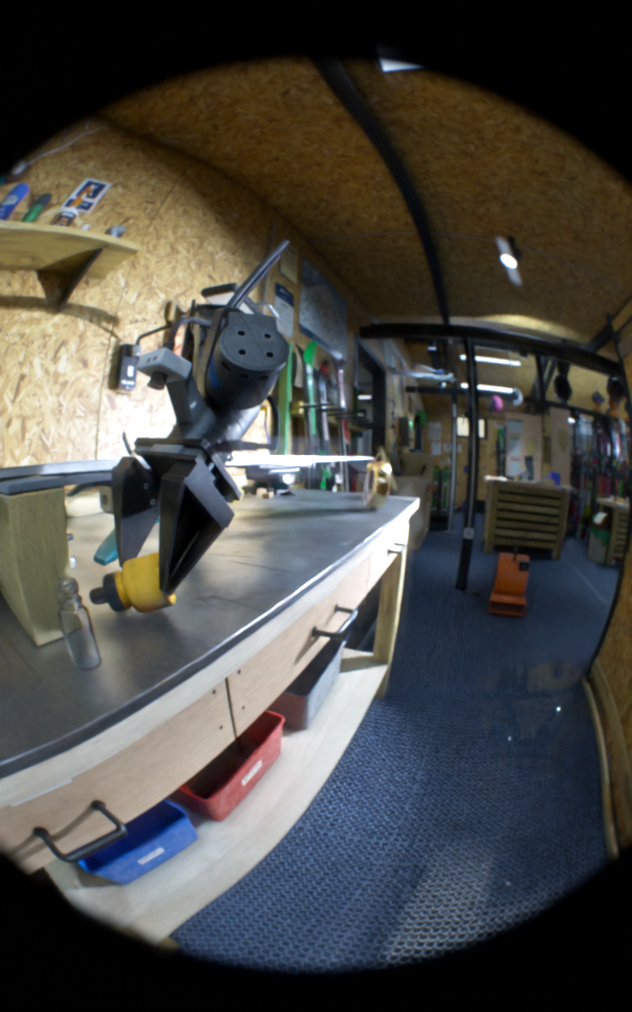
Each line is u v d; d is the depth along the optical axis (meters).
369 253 1.844
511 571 2.227
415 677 1.559
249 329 0.254
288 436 1.828
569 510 5.013
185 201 0.729
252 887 0.308
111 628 0.241
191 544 0.275
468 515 2.680
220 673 0.247
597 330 1.744
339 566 0.489
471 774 0.805
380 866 0.421
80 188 0.229
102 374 0.756
